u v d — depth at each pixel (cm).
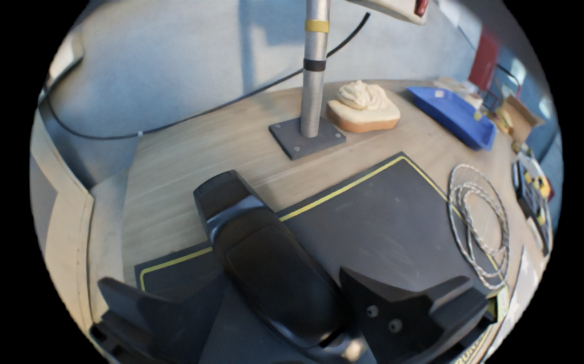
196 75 24.8
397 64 46.2
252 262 9.5
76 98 10.7
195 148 20.8
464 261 10.4
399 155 20.5
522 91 84.1
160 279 9.7
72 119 11.7
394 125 24.9
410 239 12.9
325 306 7.8
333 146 21.5
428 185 17.2
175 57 20.4
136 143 25.3
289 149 19.6
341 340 6.6
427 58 50.7
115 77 15.2
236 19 21.0
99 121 17.1
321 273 9.5
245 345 7.4
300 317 7.4
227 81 28.8
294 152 19.3
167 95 24.0
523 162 24.4
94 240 13.5
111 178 22.6
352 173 18.5
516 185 16.0
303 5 23.5
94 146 18.5
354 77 42.7
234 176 14.1
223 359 6.3
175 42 18.5
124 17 9.3
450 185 17.1
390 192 16.5
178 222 13.8
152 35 15.2
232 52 25.2
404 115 29.1
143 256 10.8
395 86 41.6
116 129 20.7
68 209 9.5
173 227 13.3
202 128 24.0
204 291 6.8
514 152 27.6
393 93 37.1
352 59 38.0
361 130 22.7
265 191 16.7
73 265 6.5
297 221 14.4
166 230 13.0
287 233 11.4
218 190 12.9
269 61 29.9
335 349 6.2
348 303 8.3
